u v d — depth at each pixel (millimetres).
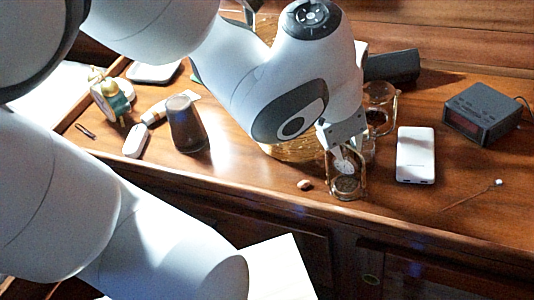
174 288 418
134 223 462
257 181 967
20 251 323
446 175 908
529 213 826
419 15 1059
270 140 573
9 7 201
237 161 1015
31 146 314
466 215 841
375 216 829
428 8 1040
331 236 953
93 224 362
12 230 307
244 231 1038
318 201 871
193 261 427
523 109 1000
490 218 830
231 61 575
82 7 250
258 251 876
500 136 948
